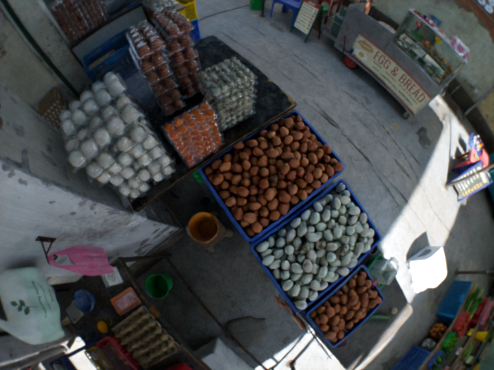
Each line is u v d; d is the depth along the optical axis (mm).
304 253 858
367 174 2037
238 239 1859
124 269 937
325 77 2450
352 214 933
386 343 1444
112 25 1399
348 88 2403
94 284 900
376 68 2110
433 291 1576
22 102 349
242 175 903
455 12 1199
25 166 300
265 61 2522
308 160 924
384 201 1944
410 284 1616
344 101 2329
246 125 926
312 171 906
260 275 1760
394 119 2275
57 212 468
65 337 1308
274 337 1571
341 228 897
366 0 1805
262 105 961
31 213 373
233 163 949
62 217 502
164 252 1818
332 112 2270
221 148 892
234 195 967
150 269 1766
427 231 1818
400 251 1772
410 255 1749
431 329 1361
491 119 1779
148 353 786
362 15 1671
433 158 2110
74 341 1422
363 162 2078
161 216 1330
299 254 888
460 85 2183
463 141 2235
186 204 1955
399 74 1857
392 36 1718
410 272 1590
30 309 323
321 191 1182
